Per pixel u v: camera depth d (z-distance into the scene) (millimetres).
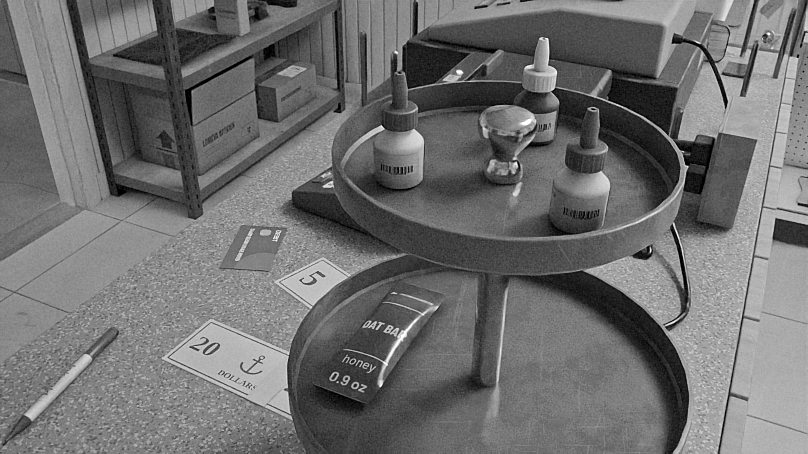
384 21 3273
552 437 469
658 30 973
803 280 2416
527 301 583
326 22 3403
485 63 922
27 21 2385
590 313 571
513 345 540
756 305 777
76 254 2500
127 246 2542
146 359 698
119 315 751
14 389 665
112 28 2649
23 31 2411
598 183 368
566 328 556
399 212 359
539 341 544
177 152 2557
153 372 684
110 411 644
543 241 341
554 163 443
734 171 852
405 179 410
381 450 460
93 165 2720
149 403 653
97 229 2628
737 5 1637
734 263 835
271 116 3128
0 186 2871
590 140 360
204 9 3052
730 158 847
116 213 2717
